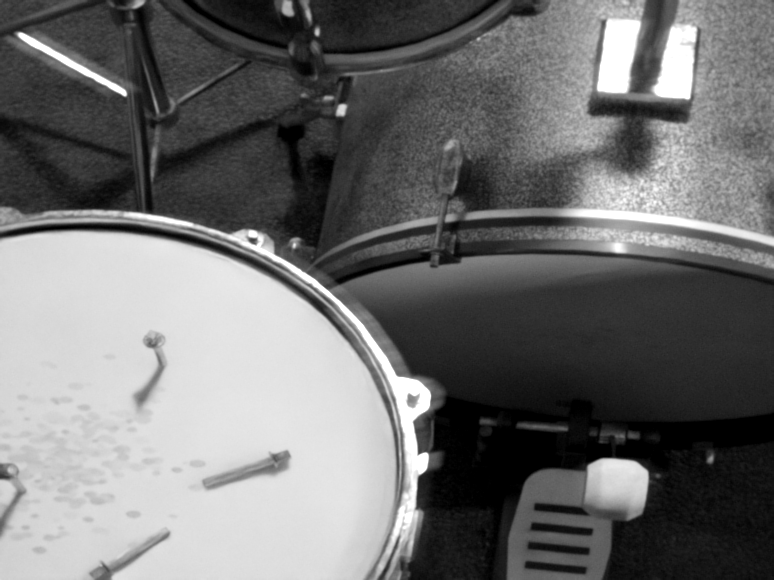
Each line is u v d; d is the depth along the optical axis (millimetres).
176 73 1895
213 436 1032
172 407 1040
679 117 1313
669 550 1663
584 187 1292
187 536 1007
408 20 1088
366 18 1071
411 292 1435
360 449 1026
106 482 1022
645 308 1411
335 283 1369
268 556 1001
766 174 1312
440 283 1410
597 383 1594
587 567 1567
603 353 1519
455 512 1684
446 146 1311
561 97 1329
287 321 1061
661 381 1570
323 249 1448
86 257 1082
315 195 1829
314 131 1861
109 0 1554
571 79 1334
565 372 1576
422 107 1390
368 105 1459
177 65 1899
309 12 1002
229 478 1021
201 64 1899
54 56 1756
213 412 1038
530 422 1540
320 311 1064
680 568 1655
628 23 1320
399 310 1477
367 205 1393
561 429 1537
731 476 1691
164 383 1046
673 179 1292
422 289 1426
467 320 1481
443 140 1359
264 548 1003
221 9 1103
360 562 998
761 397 1580
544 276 1372
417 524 1087
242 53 1139
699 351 1488
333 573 996
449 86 1380
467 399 1680
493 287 1405
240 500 1015
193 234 1079
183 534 1007
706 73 1331
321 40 1075
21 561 1003
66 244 1086
